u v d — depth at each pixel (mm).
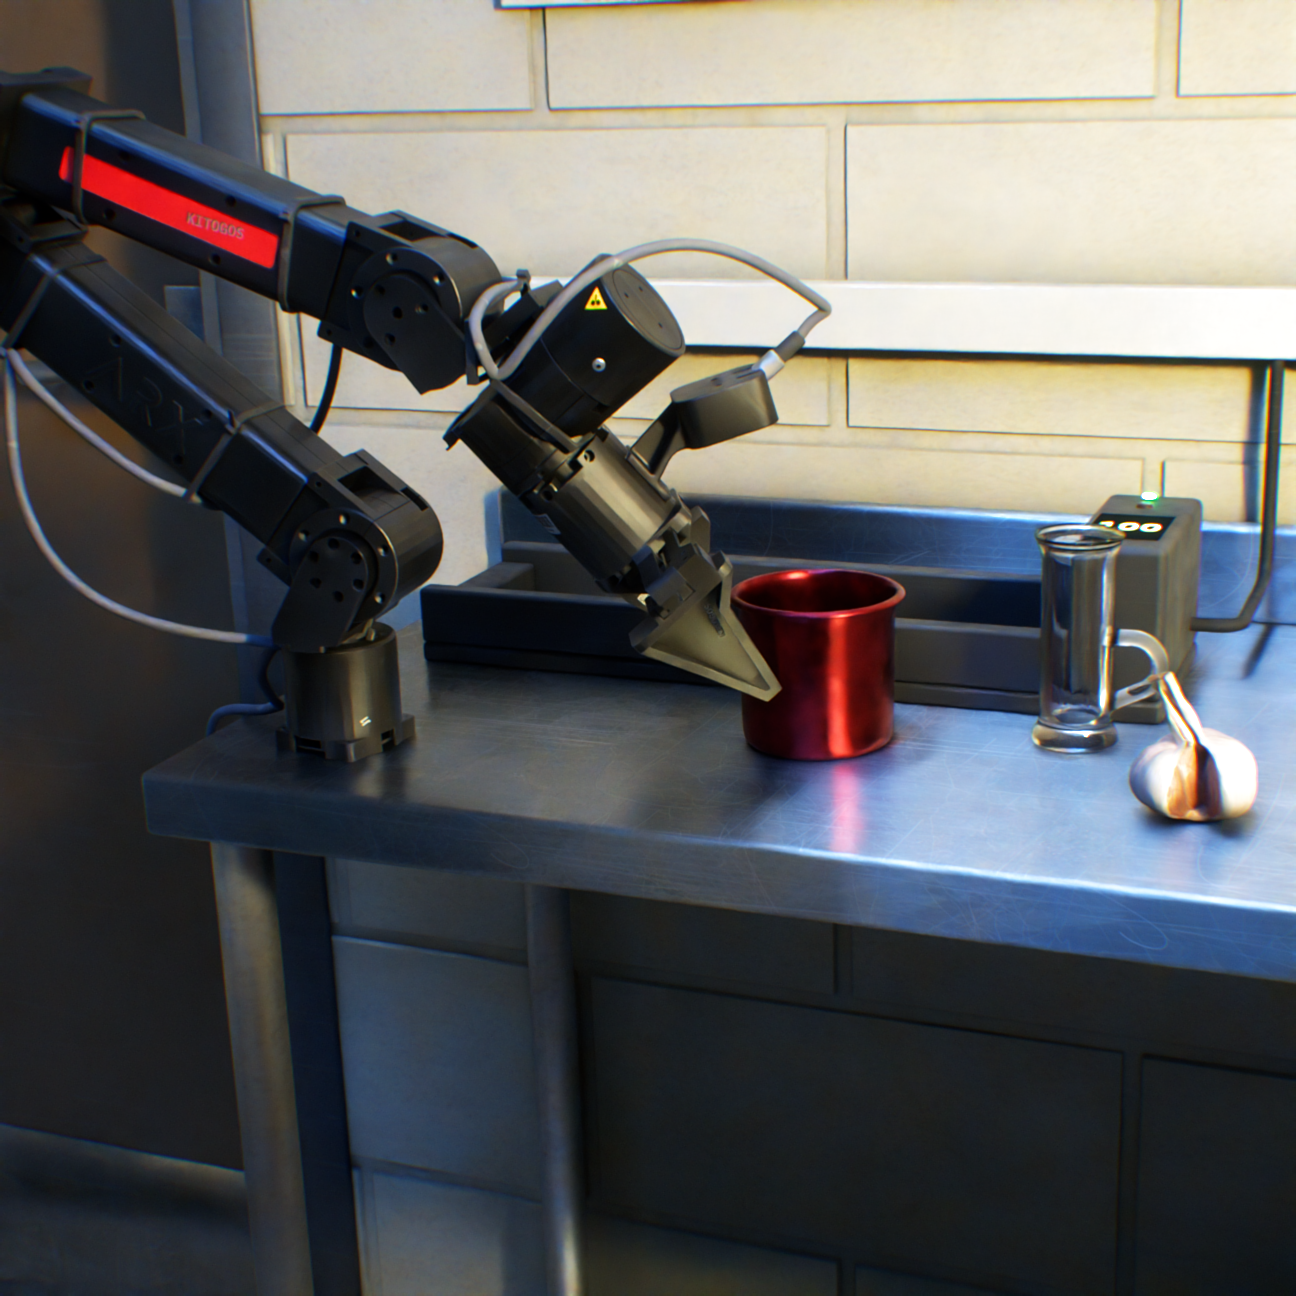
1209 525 1281
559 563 1345
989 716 1138
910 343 1311
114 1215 1926
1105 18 1235
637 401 1418
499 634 1250
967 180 1292
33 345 1095
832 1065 1508
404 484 1118
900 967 1463
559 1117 1542
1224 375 1267
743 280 1353
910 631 1150
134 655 1736
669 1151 1582
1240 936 899
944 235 1308
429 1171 1680
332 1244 1727
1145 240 1262
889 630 1077
